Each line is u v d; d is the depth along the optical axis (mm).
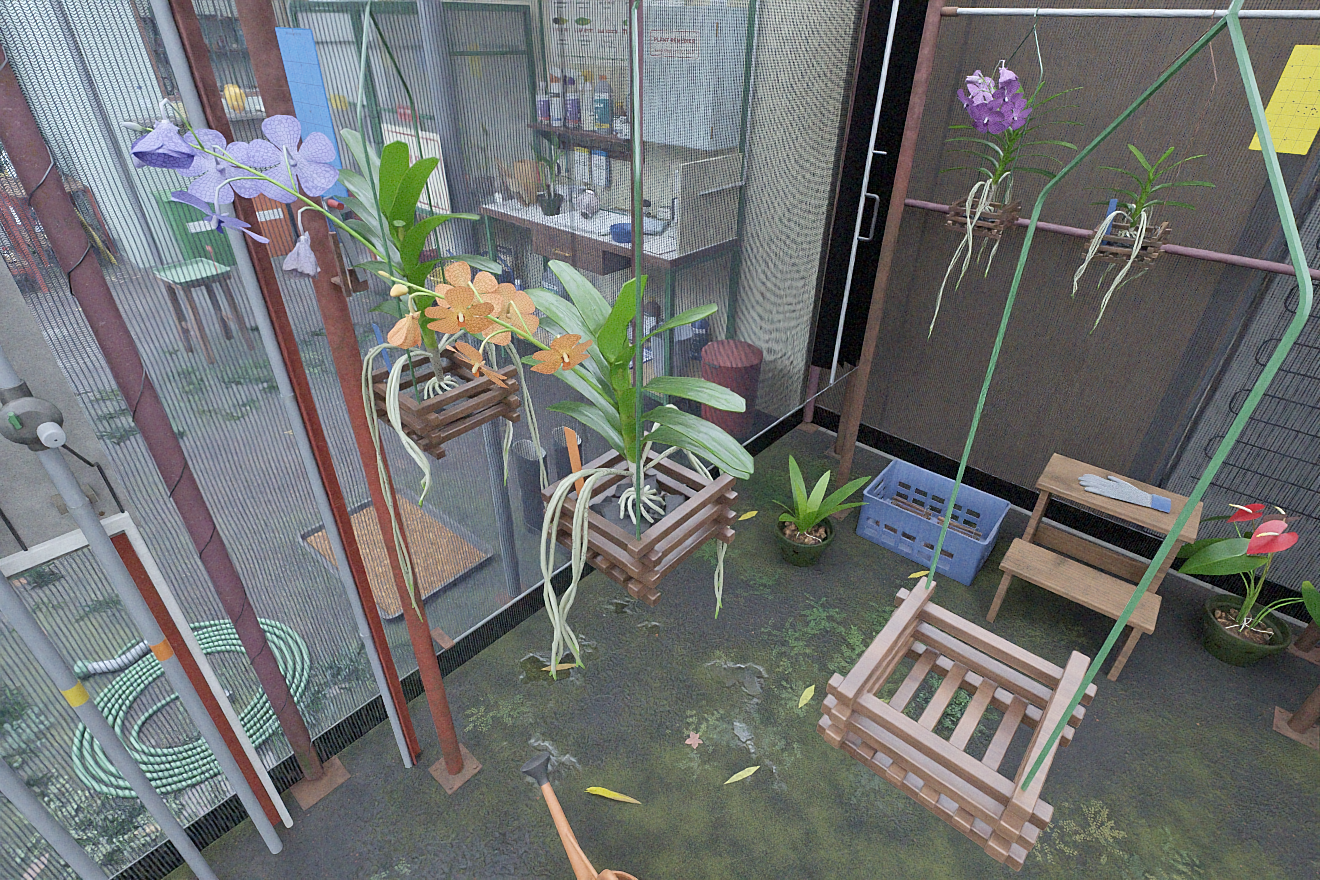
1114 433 2400
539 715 1858
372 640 1473
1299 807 1678
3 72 842
